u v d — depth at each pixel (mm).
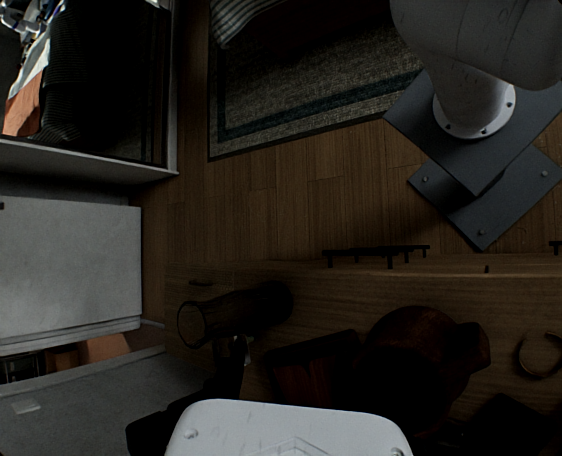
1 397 879
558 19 155
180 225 2055
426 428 272
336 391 190
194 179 1985
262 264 1216
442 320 352
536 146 955
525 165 964
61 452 657
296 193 1522
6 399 878
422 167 1169
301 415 128
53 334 1813
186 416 123
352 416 130
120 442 733
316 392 514
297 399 535
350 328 502
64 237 1878
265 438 114
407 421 308
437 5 227
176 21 2138
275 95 1612
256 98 1690
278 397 554
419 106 519
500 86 352
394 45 1247
